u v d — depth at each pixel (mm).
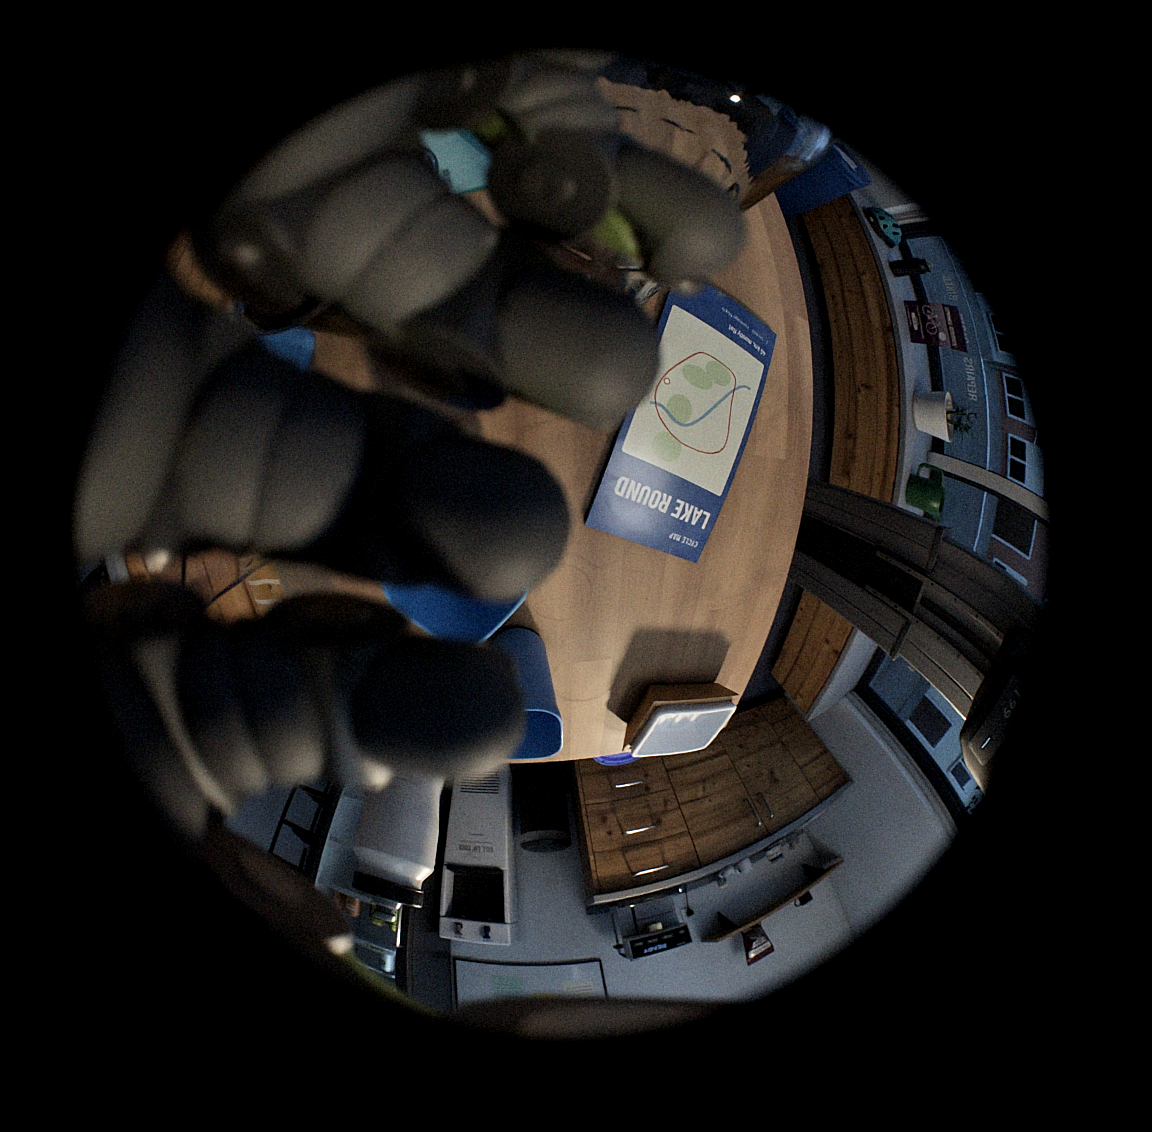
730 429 208
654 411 199
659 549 239
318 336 151
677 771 1133
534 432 204
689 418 203
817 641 1029
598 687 297
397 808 155
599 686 297
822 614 1015
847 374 713
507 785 1291
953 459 387
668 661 294
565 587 249
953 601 162
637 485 218
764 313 175
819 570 517
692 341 181
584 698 302
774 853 715
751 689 1490
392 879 98
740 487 232
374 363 171
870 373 591
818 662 1001
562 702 301
